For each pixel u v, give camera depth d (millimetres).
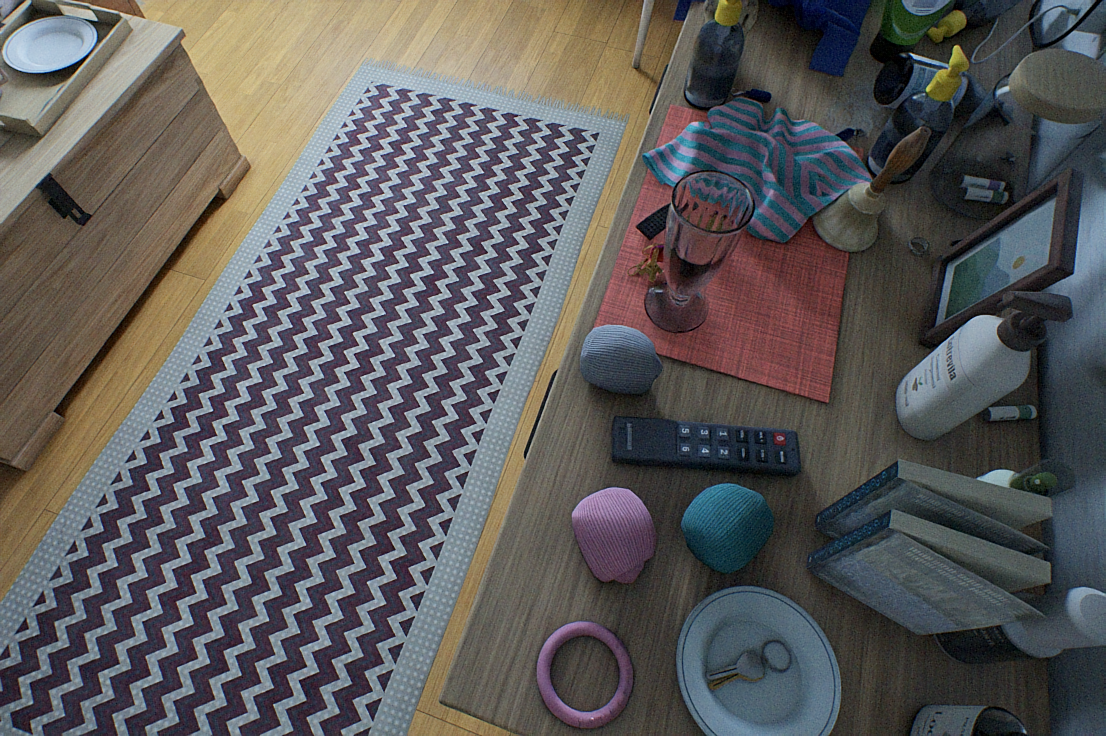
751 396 703
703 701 552
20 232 1350
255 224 1870
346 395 1614
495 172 1961
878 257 790
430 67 2190
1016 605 456
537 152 1999
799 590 609
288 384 1629
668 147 863
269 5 2350
